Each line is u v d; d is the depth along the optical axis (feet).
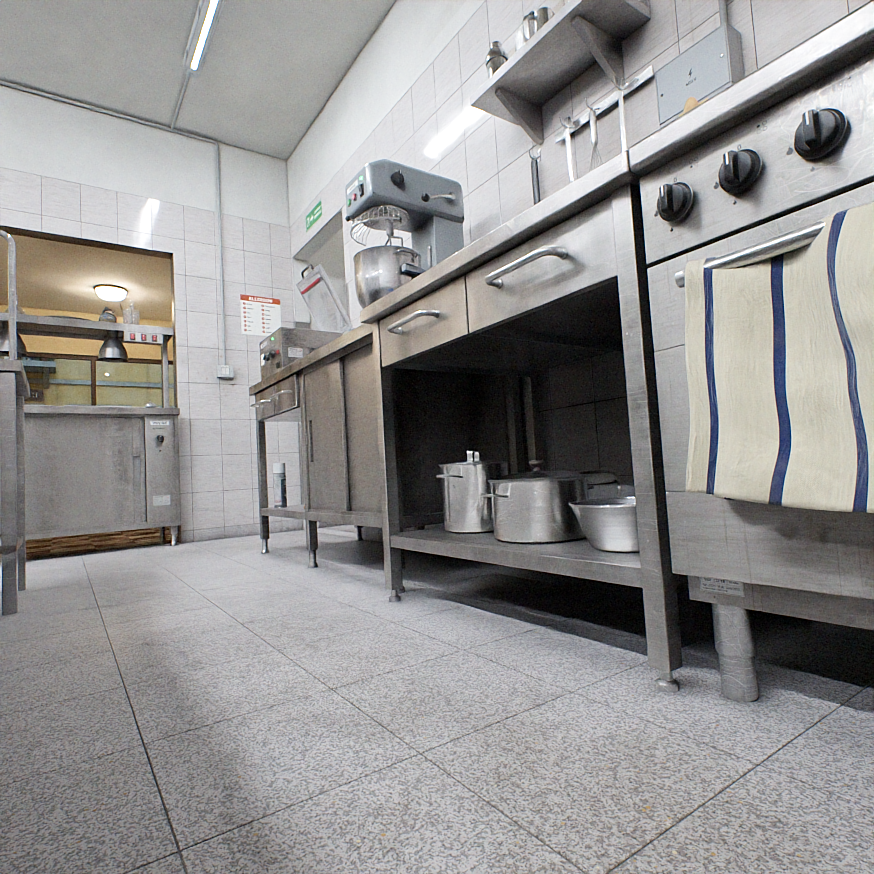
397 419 6.118
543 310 3.961
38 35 9.924
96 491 11.037
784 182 2.422
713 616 2.906
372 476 6.387
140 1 9.353
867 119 2.172
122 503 11.276
